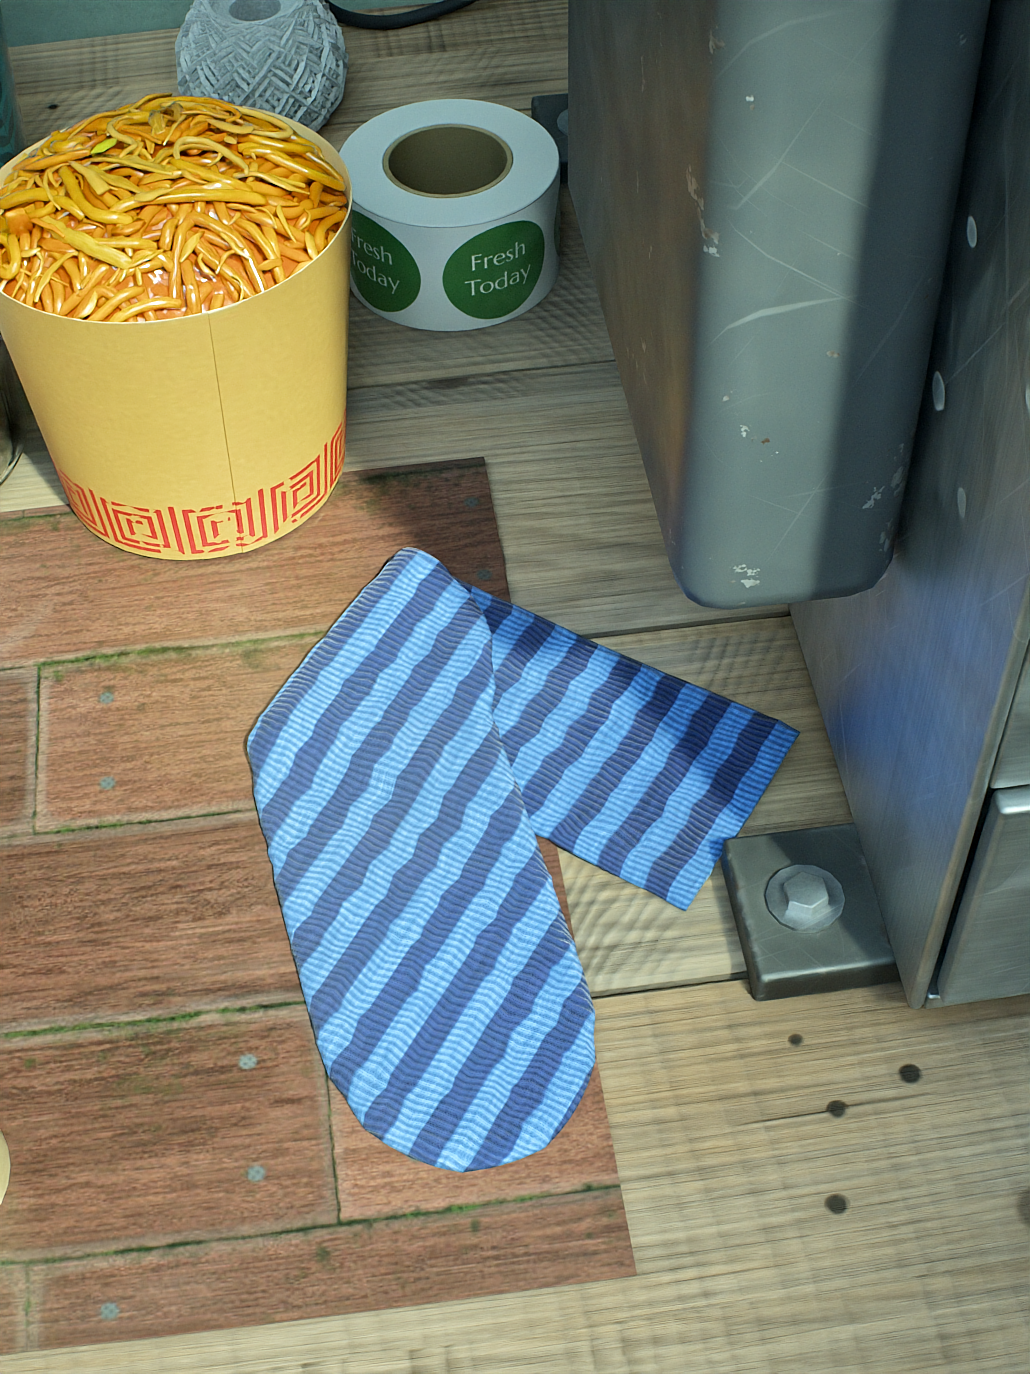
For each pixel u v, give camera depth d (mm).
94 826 529
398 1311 443
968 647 396
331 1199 459
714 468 401
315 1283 445
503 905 508
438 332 660
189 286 518
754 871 505
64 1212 457
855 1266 448
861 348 379
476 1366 434
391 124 663
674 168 372
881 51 325
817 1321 439
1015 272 340
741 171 343
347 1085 475
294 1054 484
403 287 649
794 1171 464
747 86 329
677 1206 459
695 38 337
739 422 390
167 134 541
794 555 423
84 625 575
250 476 566
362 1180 462
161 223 527
